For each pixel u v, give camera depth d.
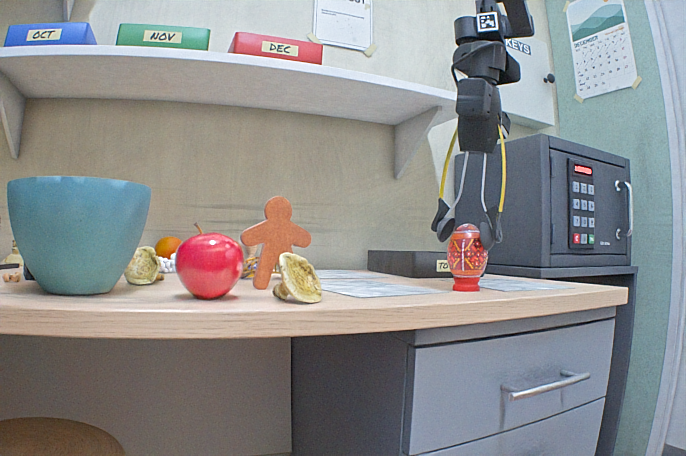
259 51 0.748
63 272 0.386
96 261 0.403
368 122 1.111
